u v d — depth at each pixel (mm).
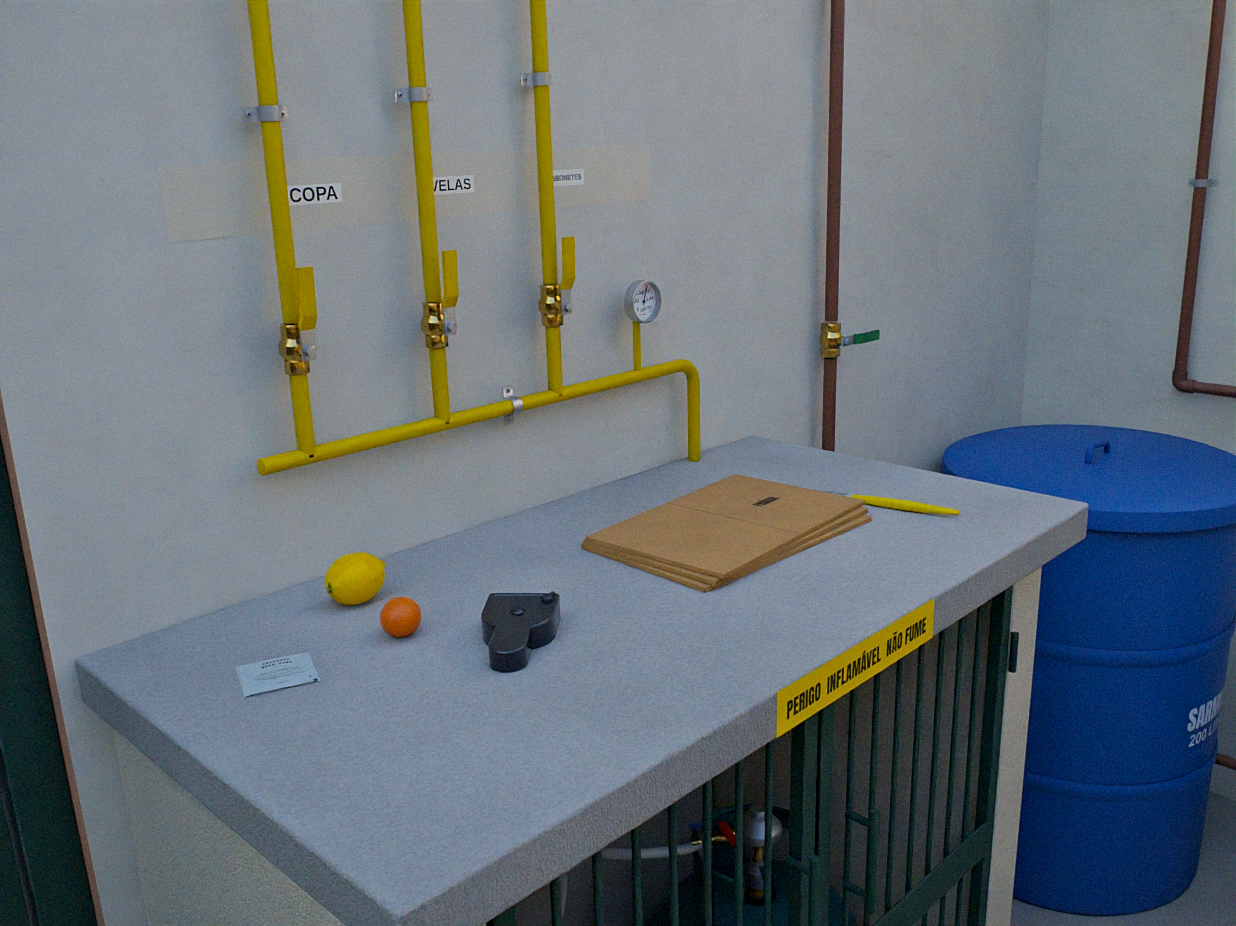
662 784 966
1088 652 2088
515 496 1607
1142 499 2003
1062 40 2508
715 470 1778
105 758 1234
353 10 1288
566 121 1550
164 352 1202
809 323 2054
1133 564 2025
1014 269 2613
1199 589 2056
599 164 1608
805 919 1297
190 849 1129
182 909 1194
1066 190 2578
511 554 1444
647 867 1996
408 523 1478
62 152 1091
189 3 1153
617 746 980
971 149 2369
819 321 2076
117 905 1275
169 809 1148
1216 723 2220
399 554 1457
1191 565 2034
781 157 1908
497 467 1573
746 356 1936
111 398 1170
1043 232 2639
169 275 1190
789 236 1963
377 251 1370
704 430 1890
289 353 1264
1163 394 2526
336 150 1305
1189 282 2380
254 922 1046
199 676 1134
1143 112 2421
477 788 923
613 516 1577
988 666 1581
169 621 1261
